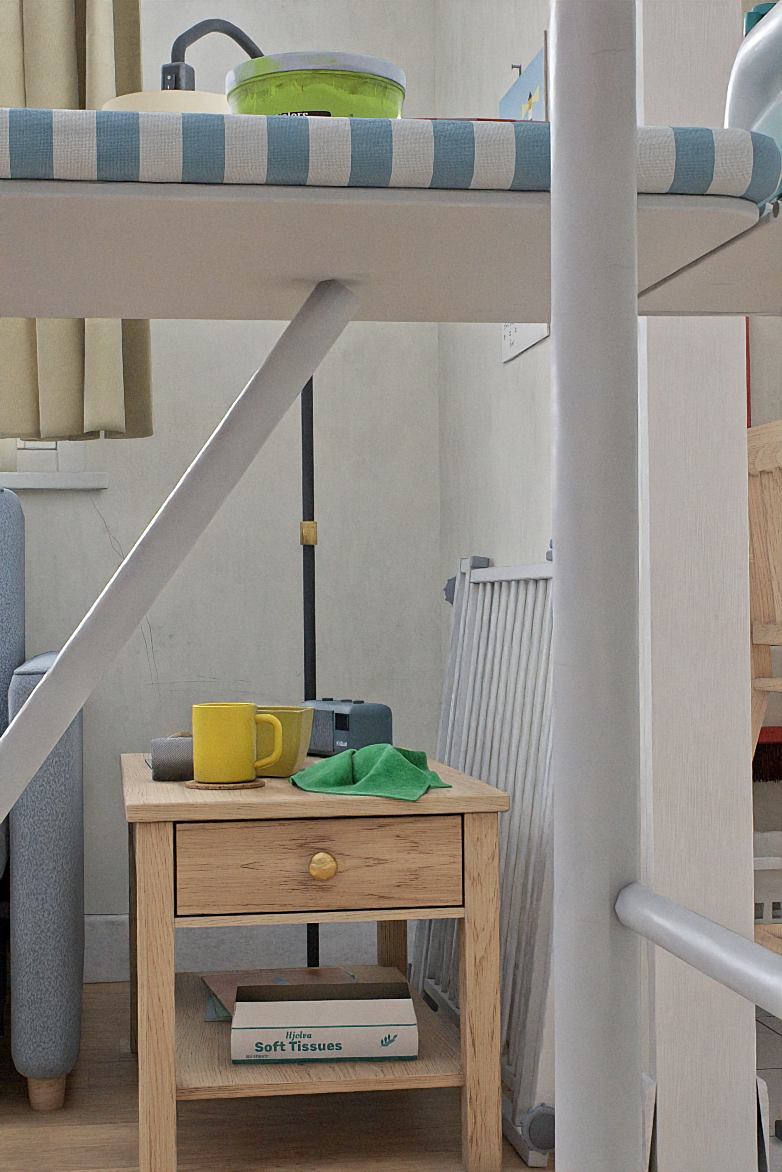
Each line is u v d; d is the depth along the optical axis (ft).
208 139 2.568
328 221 2.763
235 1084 7.288
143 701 11.321
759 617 9.238
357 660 11.520
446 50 11.257
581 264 1.102
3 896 8.818
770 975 0.848
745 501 7.257
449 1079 7.412
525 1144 7.494
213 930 11.316
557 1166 1.110
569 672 1.102
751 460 8.988
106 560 11.301
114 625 3.182
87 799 11.261
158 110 9.087
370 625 11.535
